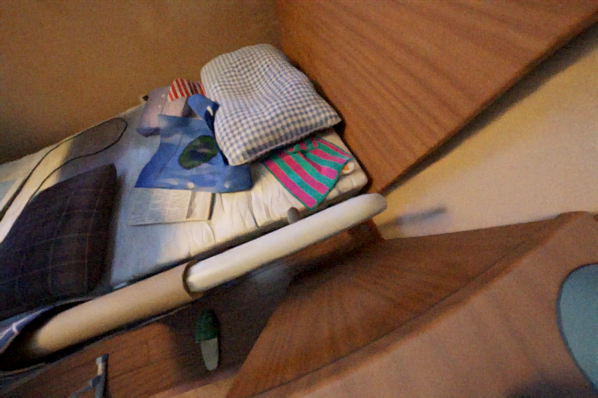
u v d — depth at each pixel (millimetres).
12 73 416
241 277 658
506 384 78
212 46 612
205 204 377
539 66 131
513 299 96
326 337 143
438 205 323
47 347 78
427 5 153
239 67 462
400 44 204
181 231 362
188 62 624
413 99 223
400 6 179
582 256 102
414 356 89
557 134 137
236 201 386
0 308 241
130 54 512
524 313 92
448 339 91
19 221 306
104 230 353
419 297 139
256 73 464
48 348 78
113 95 591
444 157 272
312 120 389
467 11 127
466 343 89
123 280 326
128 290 91
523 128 160
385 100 274
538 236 119
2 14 349
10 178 490
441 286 138
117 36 455
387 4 193
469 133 219
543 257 105
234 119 365
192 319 597
